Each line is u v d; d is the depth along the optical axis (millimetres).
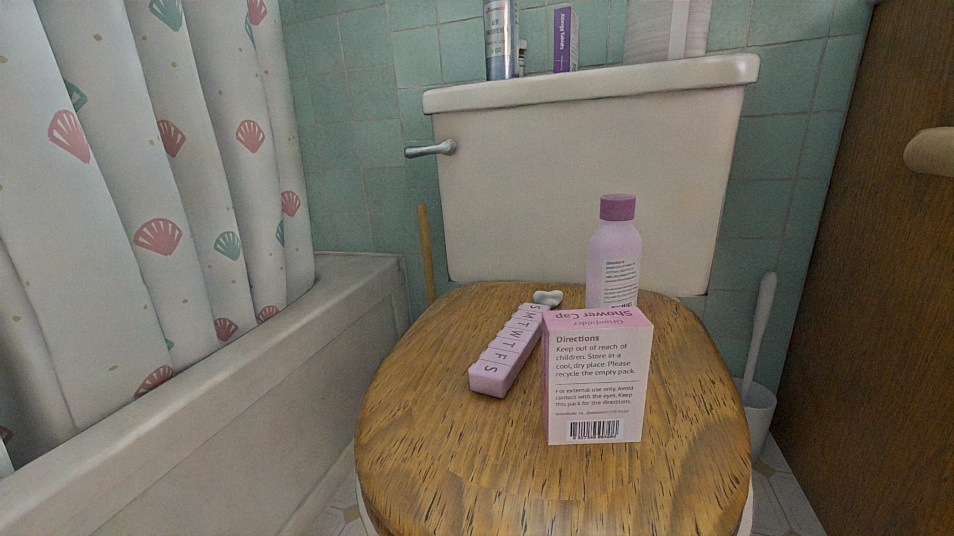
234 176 620
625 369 266
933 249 464
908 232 503
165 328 526
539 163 614
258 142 614
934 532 445
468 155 646
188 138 535
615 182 590
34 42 343
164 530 472
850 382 600
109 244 415
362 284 837
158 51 495
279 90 677
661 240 599
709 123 527
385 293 930
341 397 801
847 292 617
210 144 544
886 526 516
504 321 484
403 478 275
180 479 488
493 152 631
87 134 427
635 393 273
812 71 632
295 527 675
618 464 272
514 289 577
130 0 472
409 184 930
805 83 640
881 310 543
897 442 504
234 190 630
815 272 708
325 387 750
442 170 676
